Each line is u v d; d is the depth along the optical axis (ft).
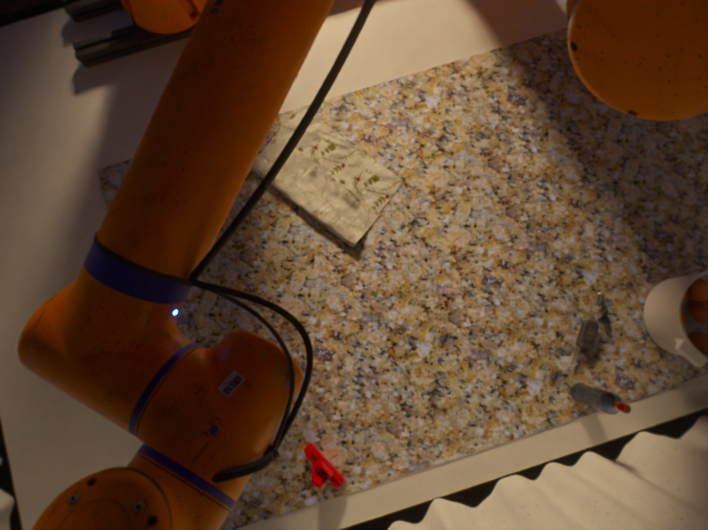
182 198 1.184
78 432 2.807
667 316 2.582
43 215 3.004
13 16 3.223
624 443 5.373
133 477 1.000
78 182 3.031
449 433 2.762
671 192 2.945
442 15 3.154
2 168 3.054
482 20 3.143
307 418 2.788
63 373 1.219
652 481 2.370
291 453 2.761
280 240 2.945
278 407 1.315
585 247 2.905
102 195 3.015
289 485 2.736
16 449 2.798
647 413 2.765
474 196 2.963
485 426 2.764
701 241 2.897
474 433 2.759
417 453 2.749
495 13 3.149
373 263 2.914
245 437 1.212
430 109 3.051
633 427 2.755
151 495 0.976
